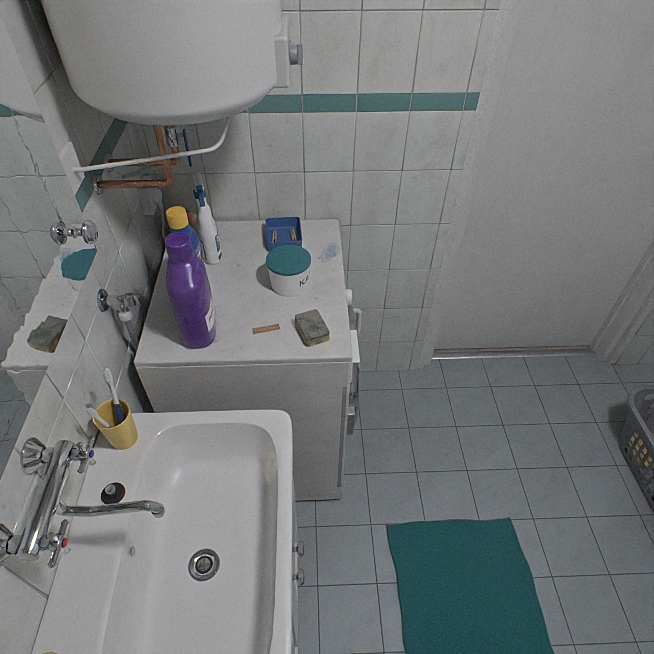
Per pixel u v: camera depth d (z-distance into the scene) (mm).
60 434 971
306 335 1283
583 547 1789
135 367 1279
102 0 770
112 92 878
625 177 1756
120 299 1173
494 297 2163
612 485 1948
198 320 1218
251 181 1584
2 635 776
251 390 1365
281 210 1666
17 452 828
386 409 2180
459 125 1477
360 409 2179
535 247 1970
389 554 1770
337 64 1339
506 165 1705
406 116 1449
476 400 2214
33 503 796
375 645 1583
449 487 1939
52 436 941
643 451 2037
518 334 2346
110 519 1003
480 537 1805
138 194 1453
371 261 1840
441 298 2029
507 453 2039
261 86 952
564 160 1699
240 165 1542
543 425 2129
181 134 1191
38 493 803
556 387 2264
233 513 1152
